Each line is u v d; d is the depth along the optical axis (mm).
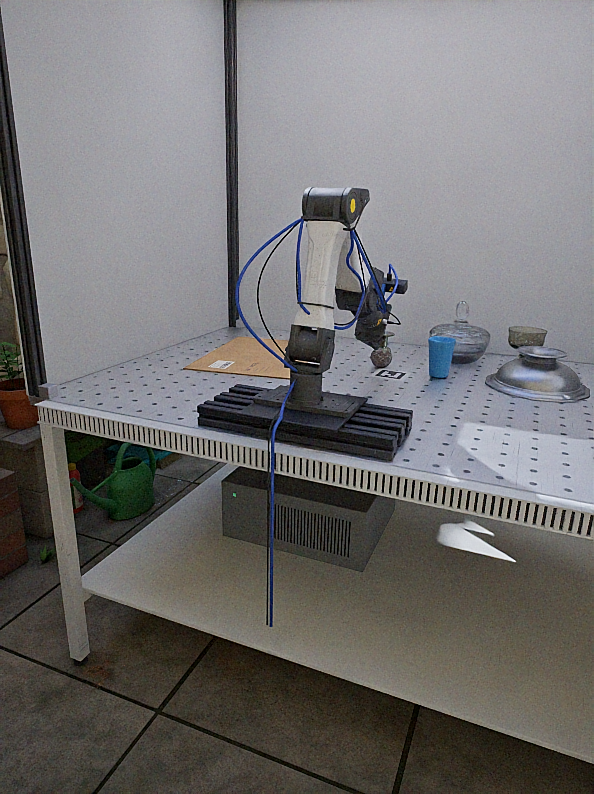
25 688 1420
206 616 1352
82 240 1336
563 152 1520
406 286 1384
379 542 1673
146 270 1571
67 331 1333
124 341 1528
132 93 1420
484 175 1609
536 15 1457
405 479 925
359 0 1606
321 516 1529
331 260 1039
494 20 1495
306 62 1709
